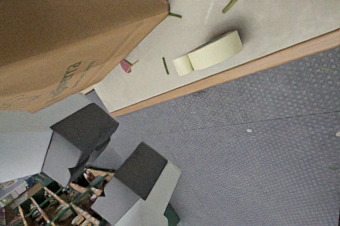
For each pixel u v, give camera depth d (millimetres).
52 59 172
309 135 1156
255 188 1665
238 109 1364
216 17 224
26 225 3391
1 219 7015
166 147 2190
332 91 975
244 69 235
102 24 189
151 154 57
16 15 149
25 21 152
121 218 52
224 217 2210
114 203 51
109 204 52
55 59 177
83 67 260
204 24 236
